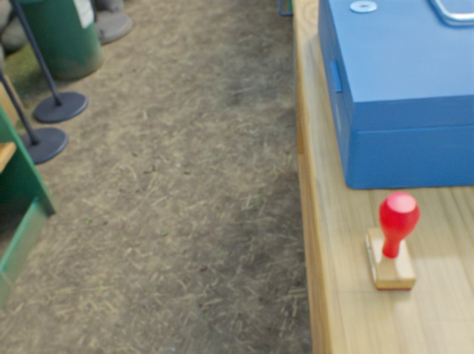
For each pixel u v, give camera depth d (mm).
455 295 287
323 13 486
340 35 374
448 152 328
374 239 308
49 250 1556
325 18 467
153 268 1451
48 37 2258
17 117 2191
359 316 283
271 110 2034
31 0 2078
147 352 1243
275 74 2266
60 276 1469
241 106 2087
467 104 299
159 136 1981
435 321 276
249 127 1960
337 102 390
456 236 320
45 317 1361
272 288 1350
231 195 1660
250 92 2168
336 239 329
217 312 1310
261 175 1724
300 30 584
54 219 1666
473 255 307
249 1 2986
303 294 1324
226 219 1575
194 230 1553
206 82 2280
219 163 1802
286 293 1332
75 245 1560
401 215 262
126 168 1841
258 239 1494
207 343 1244
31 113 2232
